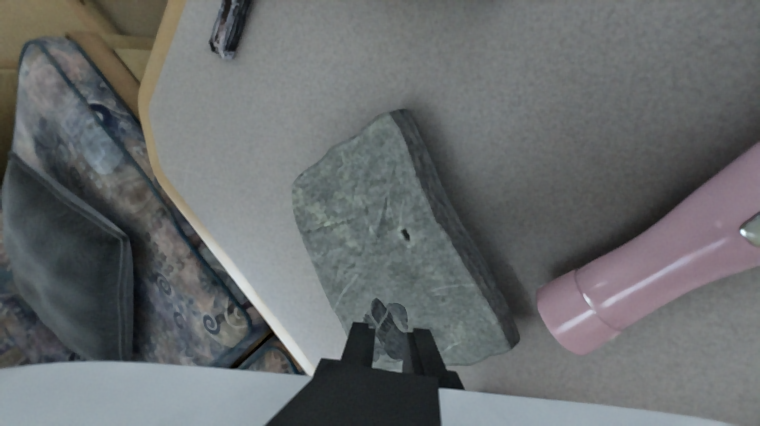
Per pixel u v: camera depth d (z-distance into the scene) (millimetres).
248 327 754
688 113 137
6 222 794
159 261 796
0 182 1247
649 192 149
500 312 169
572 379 187
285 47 209
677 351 161
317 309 258
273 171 240
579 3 142
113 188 796
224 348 798
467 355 177
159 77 264
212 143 259
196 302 774
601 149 153
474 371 213
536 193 169
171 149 282
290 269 259
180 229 771
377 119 163
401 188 168
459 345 178
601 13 140
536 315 186
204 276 762
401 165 164
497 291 174
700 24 129
